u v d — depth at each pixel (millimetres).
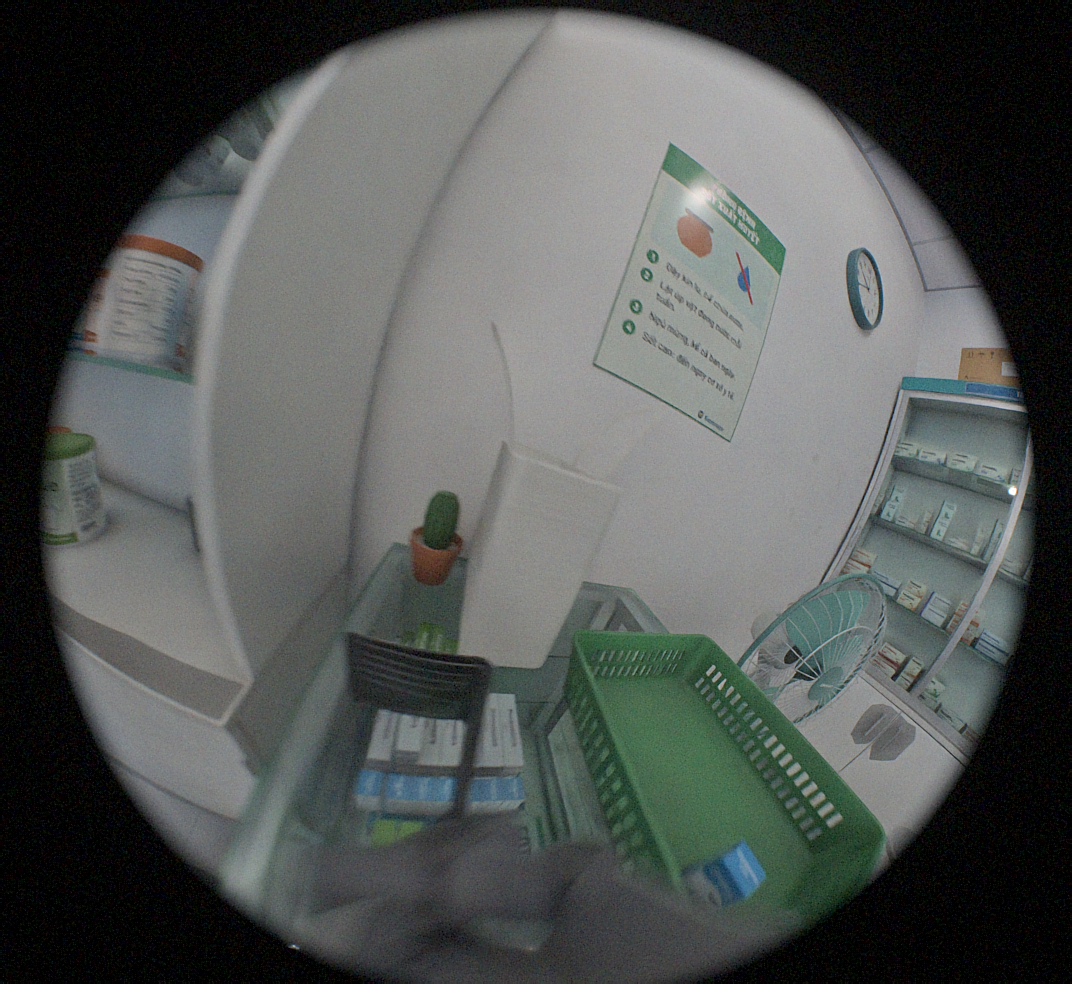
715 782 185
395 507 466
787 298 460
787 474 652
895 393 689
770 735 200
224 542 153
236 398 135
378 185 165
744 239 391
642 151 299
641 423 506
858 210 367
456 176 283
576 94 233
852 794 103
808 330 502
